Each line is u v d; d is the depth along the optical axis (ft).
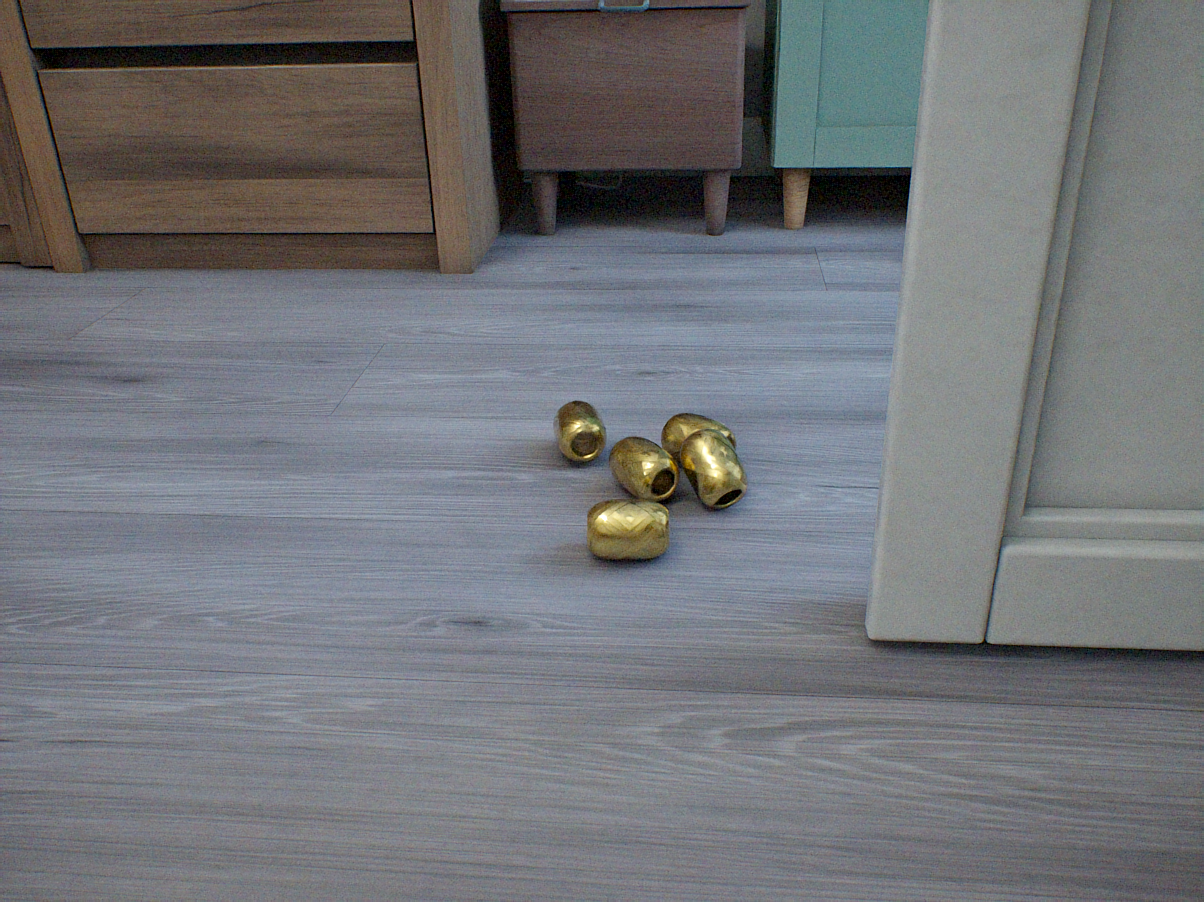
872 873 1.729
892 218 5.309
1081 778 1.903
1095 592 2.107
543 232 5.173
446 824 1.846
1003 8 1.640
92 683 2.213
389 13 4.204
